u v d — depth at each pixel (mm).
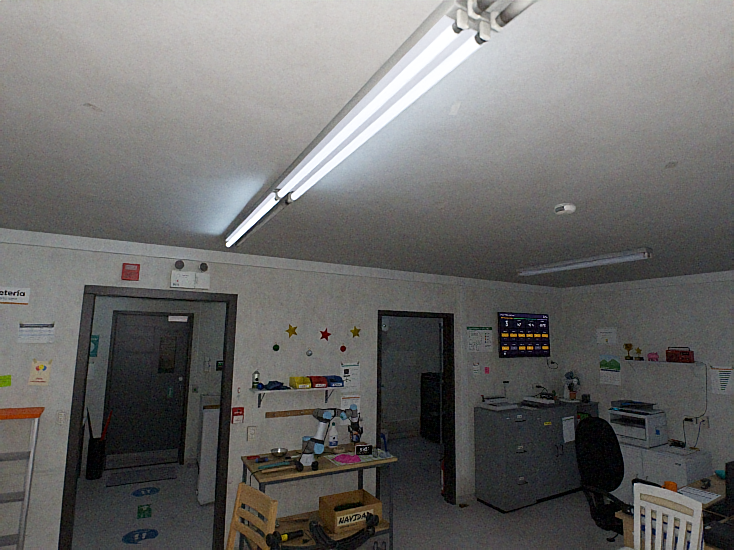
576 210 2204
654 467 3977
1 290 2761
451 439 4485
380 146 1496
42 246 2902
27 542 2659
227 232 2829
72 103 1227
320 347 3865
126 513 3989
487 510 4242
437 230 2684
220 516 3250
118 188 1974
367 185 1893
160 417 5559
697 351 4229
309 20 891
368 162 1638
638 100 1164
